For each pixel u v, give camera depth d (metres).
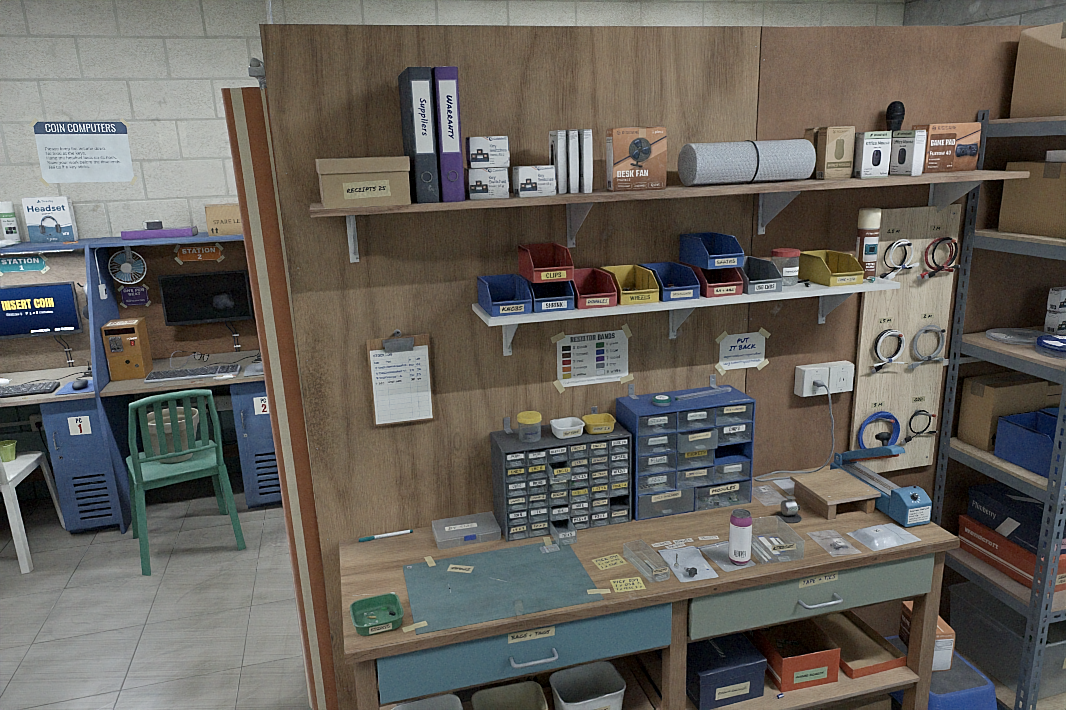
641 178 1.860
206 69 3.988
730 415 2.199
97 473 3.786
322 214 1.638
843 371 2.320
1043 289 2.497
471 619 1.708
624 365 2.175
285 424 2.072
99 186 3.994
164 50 3.921
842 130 2.021
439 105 1.660
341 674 2.185
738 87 2.061
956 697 2.255
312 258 1.886
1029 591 2.318
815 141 2.069
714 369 2.256
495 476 2.097
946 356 2.463
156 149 4.018
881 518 2.099
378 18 4.138
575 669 2.030
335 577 2.108
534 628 1.728
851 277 2.083
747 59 2.048
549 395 2.140
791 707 1.999
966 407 2.464
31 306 3.945
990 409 2.379
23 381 3.906
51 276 4.014
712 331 2.223
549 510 2.110
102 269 3.925
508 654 1.727
